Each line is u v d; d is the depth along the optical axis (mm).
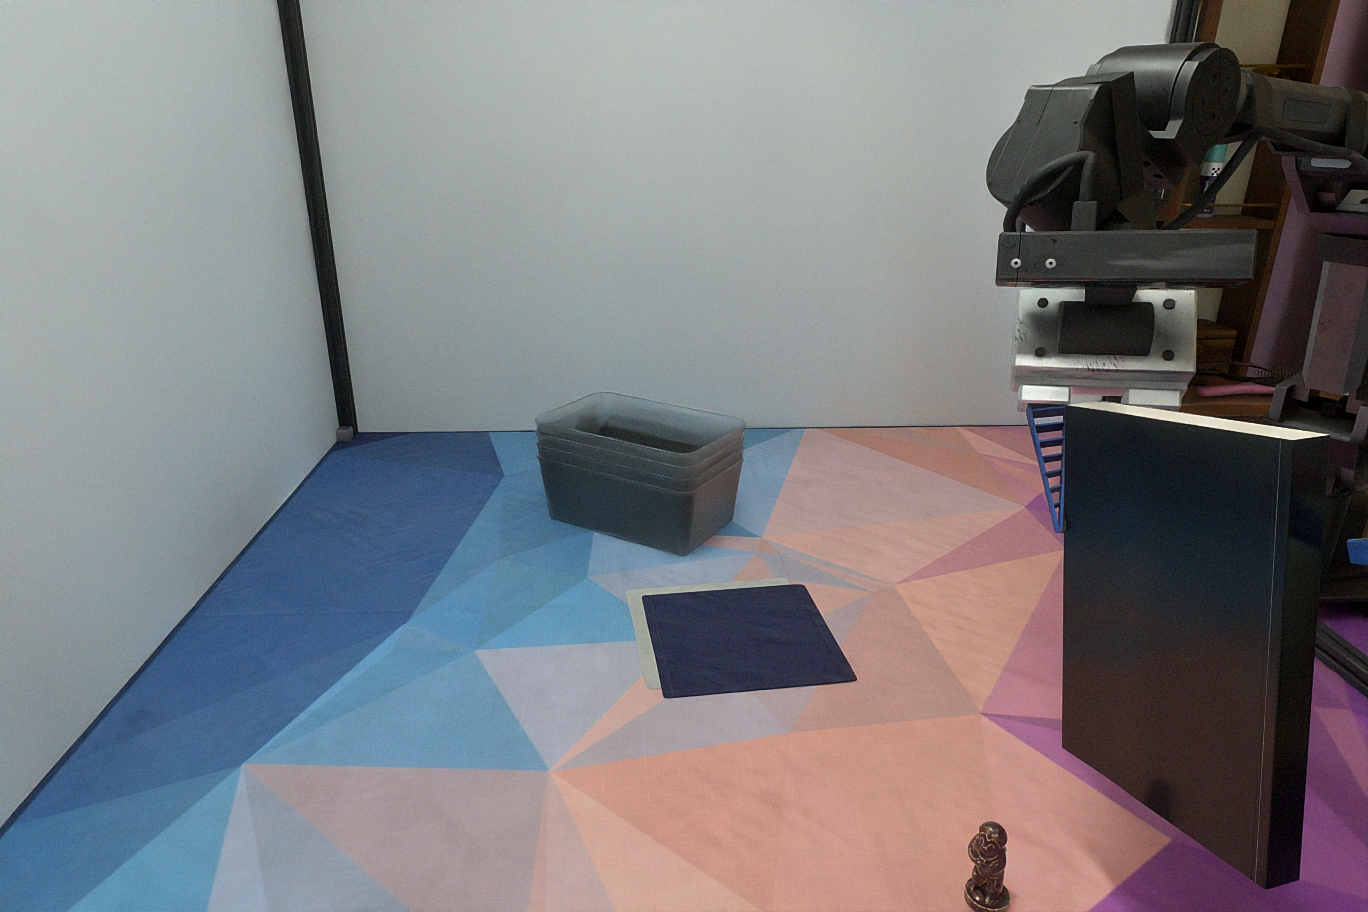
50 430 638
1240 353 1957
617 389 1287
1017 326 537
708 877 551
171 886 541
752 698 718
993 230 1235
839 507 1063
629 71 1131
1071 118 493
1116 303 513
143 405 760
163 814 595
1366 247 735
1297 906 536
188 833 580
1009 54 1152
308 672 745
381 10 1089
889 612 843
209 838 576
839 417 1324
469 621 821
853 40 1134
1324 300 778
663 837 581
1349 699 725
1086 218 485
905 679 744
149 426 769
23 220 613
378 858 563
